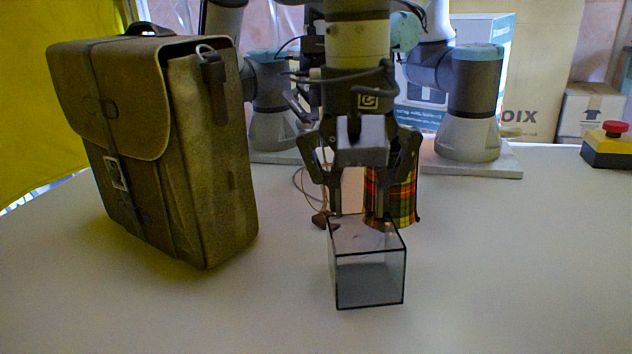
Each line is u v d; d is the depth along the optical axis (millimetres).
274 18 2204
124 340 385
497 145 703
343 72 339
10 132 677
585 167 688
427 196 623
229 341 377
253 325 395
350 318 396
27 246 550
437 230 533
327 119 384
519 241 499
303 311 409
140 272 483
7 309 433
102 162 501
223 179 444
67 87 480
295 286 445
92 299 442
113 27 869
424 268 462
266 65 742
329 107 363
